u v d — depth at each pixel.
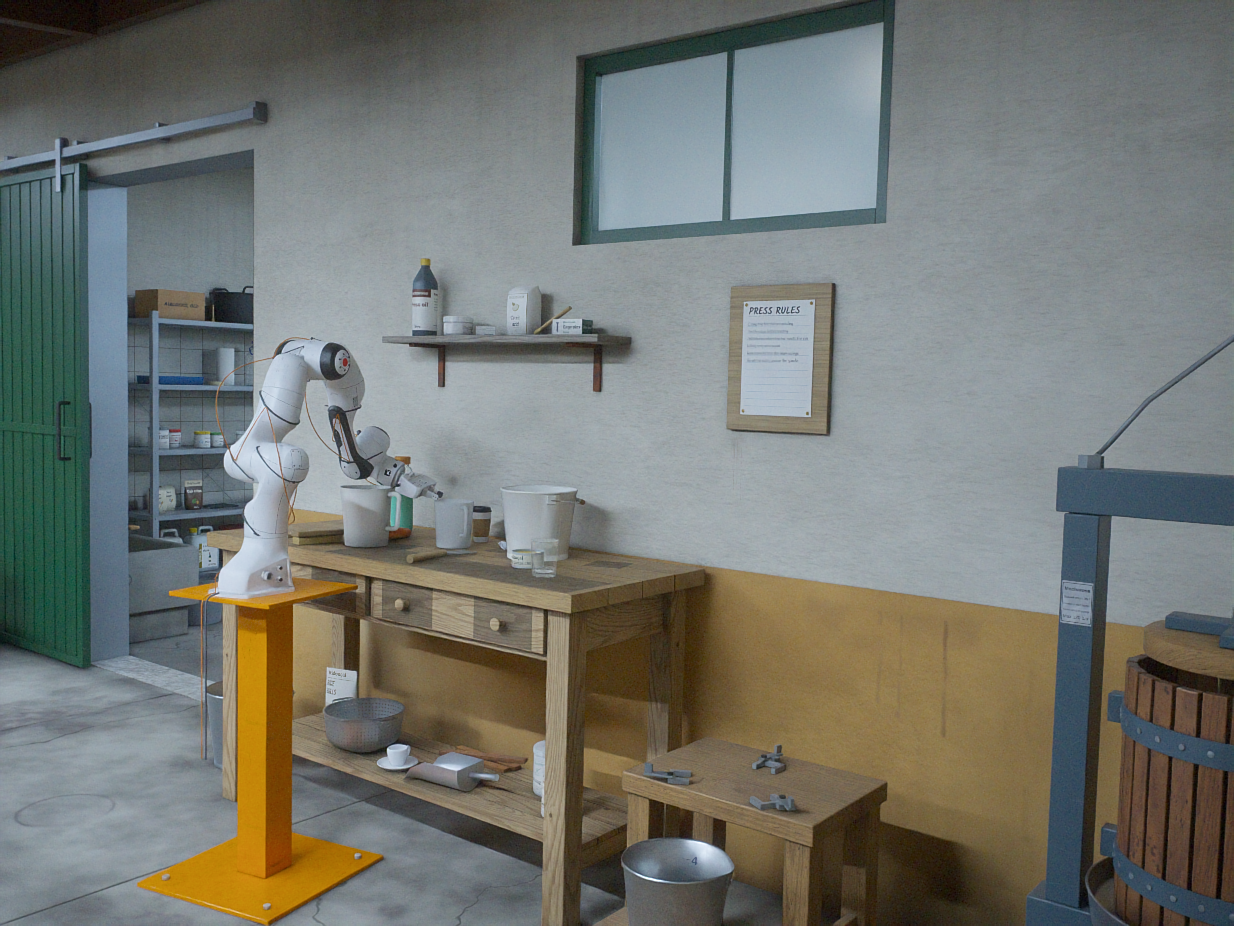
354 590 3.167
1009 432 2.604
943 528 2.709
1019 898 2.630
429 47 3.718
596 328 3.335
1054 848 2.026
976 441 2.652
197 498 6.951
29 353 5.326
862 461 2.831
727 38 3.063
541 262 3.456
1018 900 2.631
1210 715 1.730
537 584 2.773
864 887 2.490
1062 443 2.533
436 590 2.963
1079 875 2.002
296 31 4.138
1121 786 1.918
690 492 3.152
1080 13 2.476
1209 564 2.361
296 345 3.111
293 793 3.673
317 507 4.170
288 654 3.047
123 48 4.860
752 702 3.053
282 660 3.027
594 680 3.388
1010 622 2.617
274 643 2.997
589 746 3.410
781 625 2.989
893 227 2.757
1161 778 1.798
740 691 3.075
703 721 3.153
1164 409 2.402
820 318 2.867
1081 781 1.993
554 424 3.449
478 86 3.590
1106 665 2.492
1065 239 2.512
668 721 3.057
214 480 7.274
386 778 3.258
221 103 4.440
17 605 5.511
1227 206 2.316
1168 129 2.377
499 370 3.581
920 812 2.771
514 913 2.880
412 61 3.770
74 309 5.062
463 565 3.033
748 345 2.997
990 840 2.666
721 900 2.232
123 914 2.825
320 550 3.234
